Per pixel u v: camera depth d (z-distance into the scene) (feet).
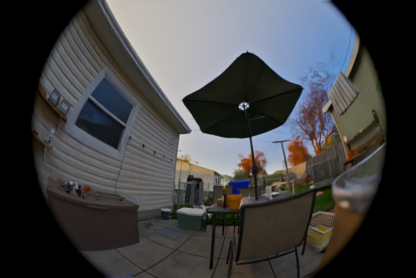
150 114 7.414
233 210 2.400
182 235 3.806
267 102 5.041
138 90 6.111
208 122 6.430
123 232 1.784
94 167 2.766
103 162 3.342
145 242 2.301
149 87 6.052
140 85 5.789
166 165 8.728
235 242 1.729
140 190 5.345
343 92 1.300
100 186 2.788
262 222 1.138
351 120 2.628
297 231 0.893
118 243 1.275
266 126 6.680
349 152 2.564
